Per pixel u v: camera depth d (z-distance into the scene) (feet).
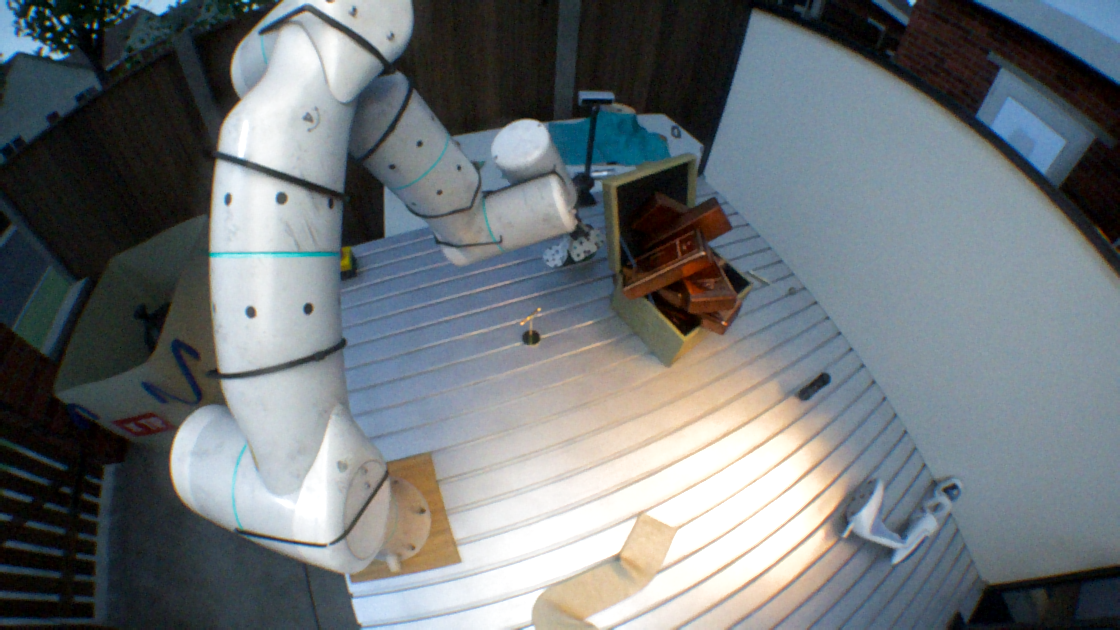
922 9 5.136
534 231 1.738
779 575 1.527
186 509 3.119
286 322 0.610
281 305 0.600
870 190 2.141
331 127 0.652
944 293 1.685
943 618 0.989
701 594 1.507
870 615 1.206
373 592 1.434
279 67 0.547
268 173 0.537
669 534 1.750
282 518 0.579
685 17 5.014
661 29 5.112
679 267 2.089
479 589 1.515
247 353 0.562
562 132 5.351
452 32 4.183
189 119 3.145
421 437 2.062
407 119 1.088
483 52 4.591
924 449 1.883
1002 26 3.171
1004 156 1.028
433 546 1.623
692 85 6.214
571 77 5.299
